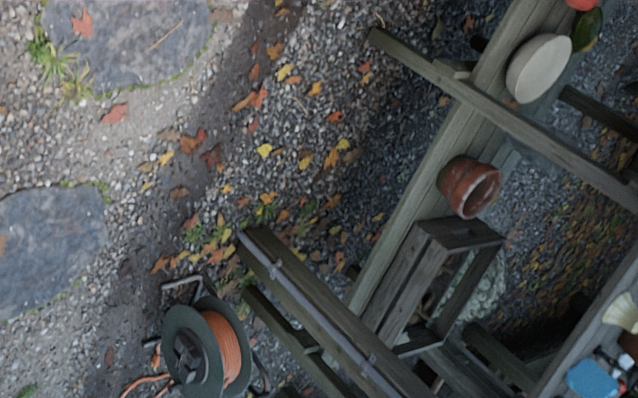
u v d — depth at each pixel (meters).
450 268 2.465
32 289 1.969
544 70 2.138
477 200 2.223
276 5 1.934
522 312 4.224
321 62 2.168
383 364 2.042
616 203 4.152
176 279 2.300
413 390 1.996
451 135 2.117
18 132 1.698
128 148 1.908
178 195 2.105
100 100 1.772
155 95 1.868
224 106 2.031
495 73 2.080
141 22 1.720
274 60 2.050
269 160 2.267
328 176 2.494
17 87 1.632
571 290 4.500
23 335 2.049
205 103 1.982
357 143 2.483
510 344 4.392
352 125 2.412
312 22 2.055
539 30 2.083
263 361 2.884
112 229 2.037
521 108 2.262
